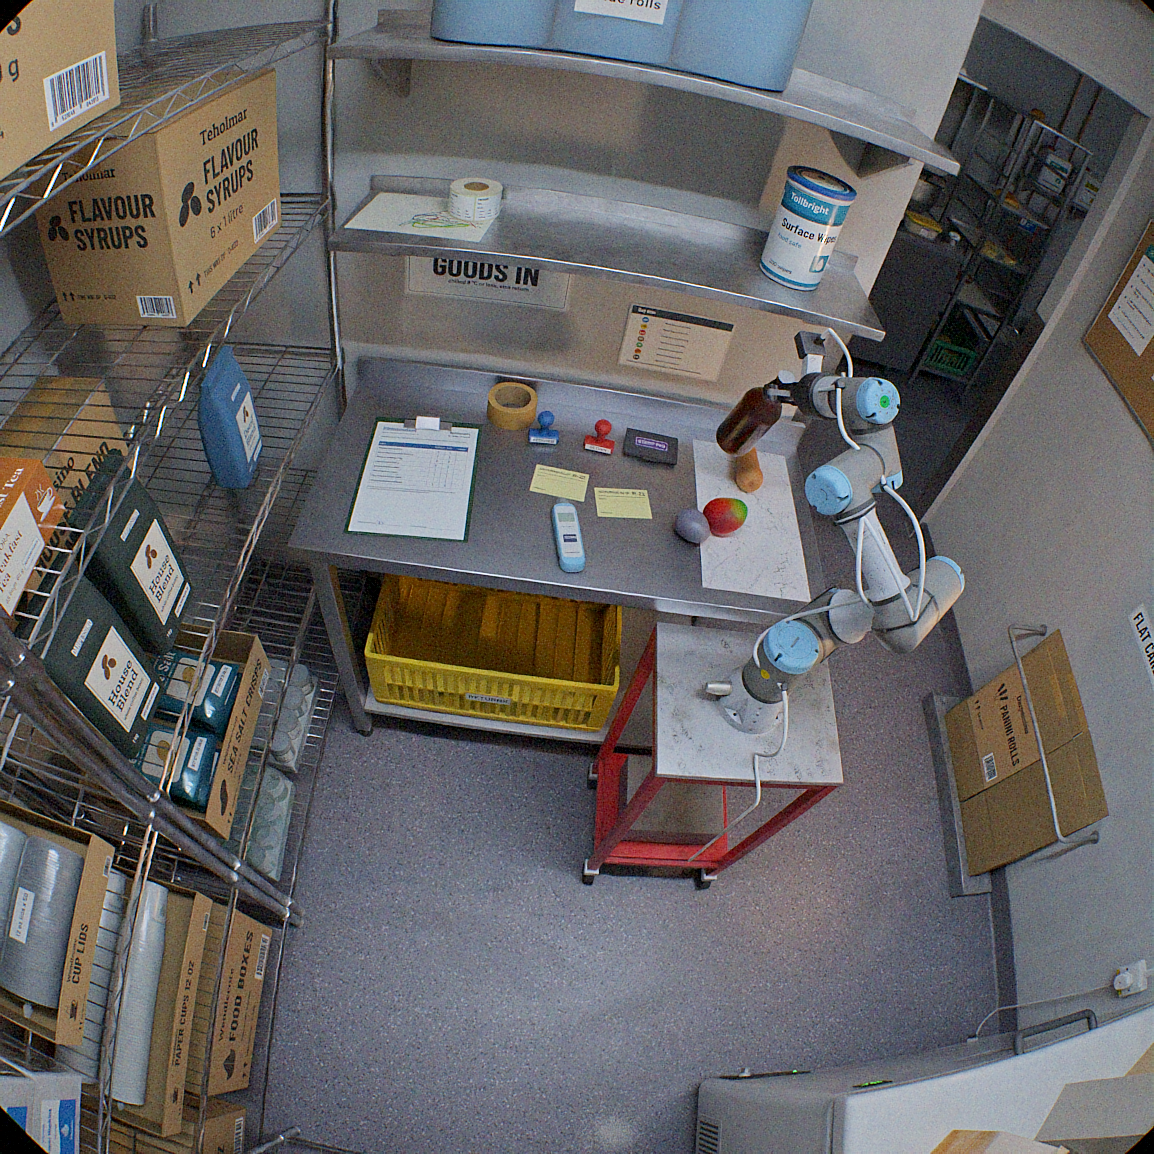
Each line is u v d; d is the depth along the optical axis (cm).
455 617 195.2
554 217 112.2
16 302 75.9
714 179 109.9
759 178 108.7
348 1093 127.6
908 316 312.2
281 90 94.9
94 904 64.9
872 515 86.2
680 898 174.9
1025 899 164.7
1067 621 175.1
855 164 103.6
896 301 306.4
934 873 186.3
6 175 35.3
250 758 159.8
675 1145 130.2
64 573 55.6
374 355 145.3
